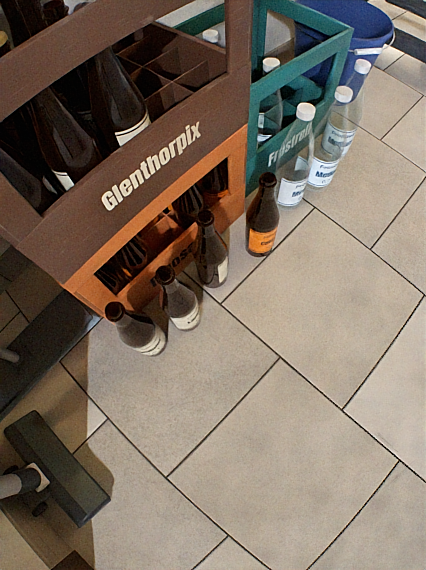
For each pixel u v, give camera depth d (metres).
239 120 0.512
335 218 0.802
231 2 0.313
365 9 0.775
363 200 0.819
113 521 0.584
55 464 0.574
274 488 0.606
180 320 0.616
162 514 0.591
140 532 0.577
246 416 0.655
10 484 0.433
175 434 0.645
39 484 0.513
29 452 0.567
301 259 0.766
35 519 0.555
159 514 0.591
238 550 0.564
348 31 0.583
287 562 0.553
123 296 0.621
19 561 0.436
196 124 0.436
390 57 1.042
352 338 0.703
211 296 0.742
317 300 0.733
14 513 0.521
